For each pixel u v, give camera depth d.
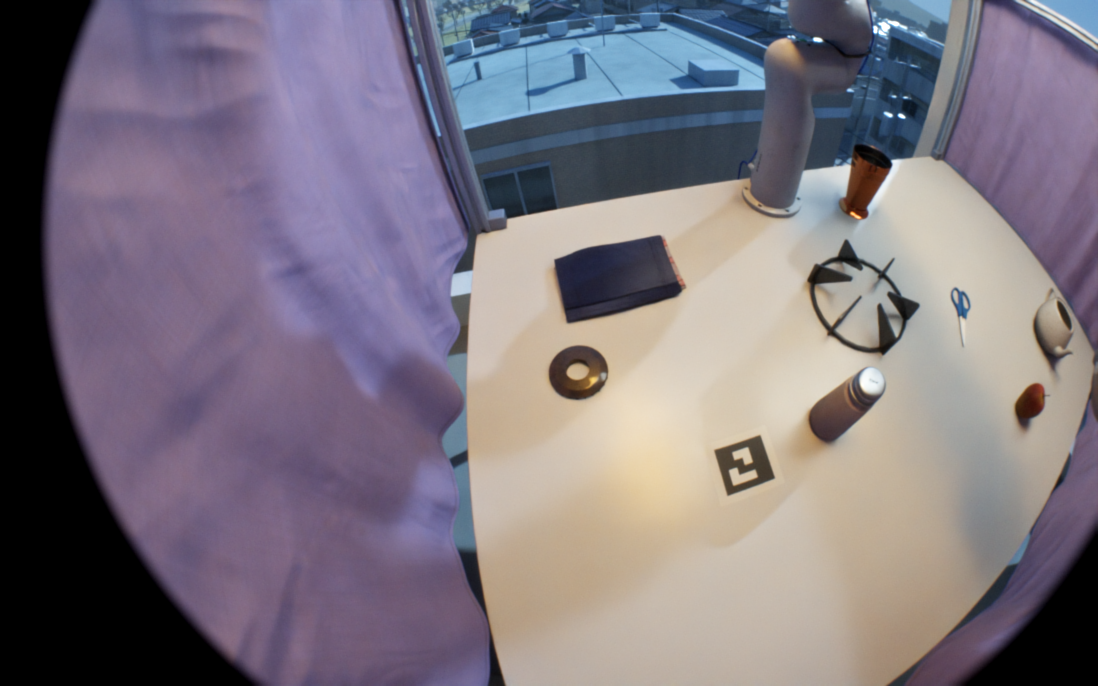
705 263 0.533
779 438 0.324
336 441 0.155
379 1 0.297
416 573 0.156
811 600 0.166
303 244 0.175
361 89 0.280
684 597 0.203
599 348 0.439
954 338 0.354
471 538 0.772
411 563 0.160
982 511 0.140
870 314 0.424
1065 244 0.297
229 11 0.075
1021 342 0.289
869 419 0.311
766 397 0.365
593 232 0.601
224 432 0.069
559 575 0.230
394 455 0.216
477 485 0.305
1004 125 0.480
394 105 0.374
